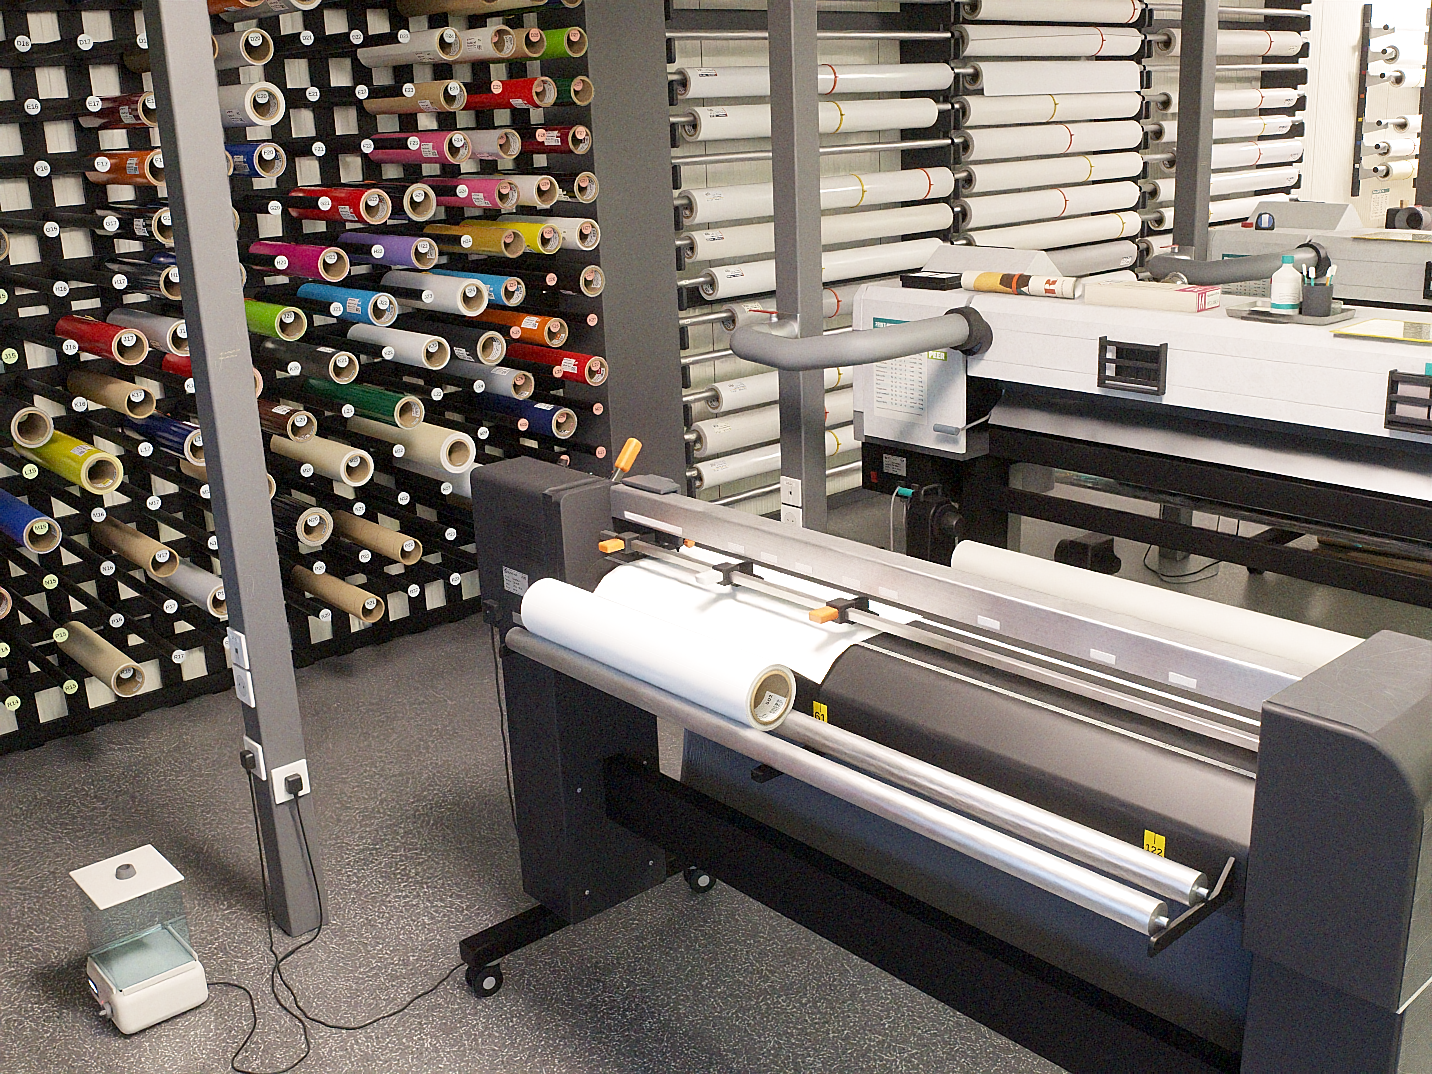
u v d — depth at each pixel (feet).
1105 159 23.300
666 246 17.607
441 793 13.232
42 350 13.893
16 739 14.274
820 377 13.598
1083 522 13.033
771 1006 9.908
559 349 18.040
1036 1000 7.383
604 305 17.156
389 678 15.989
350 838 12.461
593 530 9.070
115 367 14.227
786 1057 9.364
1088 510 12.961
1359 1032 5.569
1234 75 27.301
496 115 16.770
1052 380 12.381
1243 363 10.980
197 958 10.079
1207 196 17.552
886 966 8.234
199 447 13.480
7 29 12.995
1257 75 27.867
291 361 13.677
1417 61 30.871
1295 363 10.662
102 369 14.144
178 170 9.266
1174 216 17.683
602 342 17.317
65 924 11.234
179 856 12.247
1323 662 10.484
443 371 16.286
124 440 13.081
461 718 14.858
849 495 22.001
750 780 9.786
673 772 13.470
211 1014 10.031
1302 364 10.619
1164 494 14.472
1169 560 18.845
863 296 13.857
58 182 13.679
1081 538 15.070
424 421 16.025
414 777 13.573
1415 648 5.909
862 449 14.453
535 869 10.420
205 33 9.158
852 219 19.663
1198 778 5.994
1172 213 24.946
